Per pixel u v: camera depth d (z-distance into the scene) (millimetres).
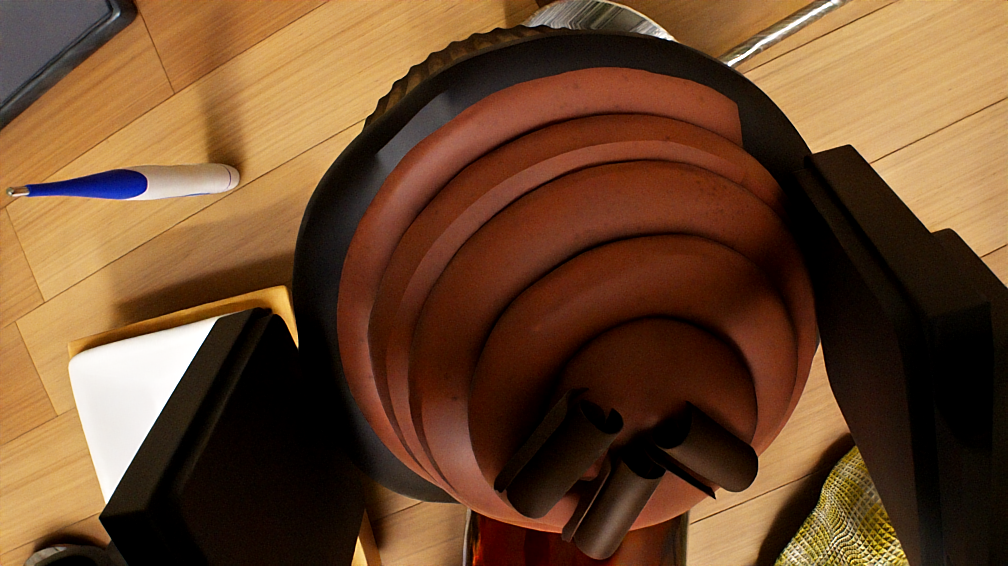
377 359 97
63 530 392
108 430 330
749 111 101
